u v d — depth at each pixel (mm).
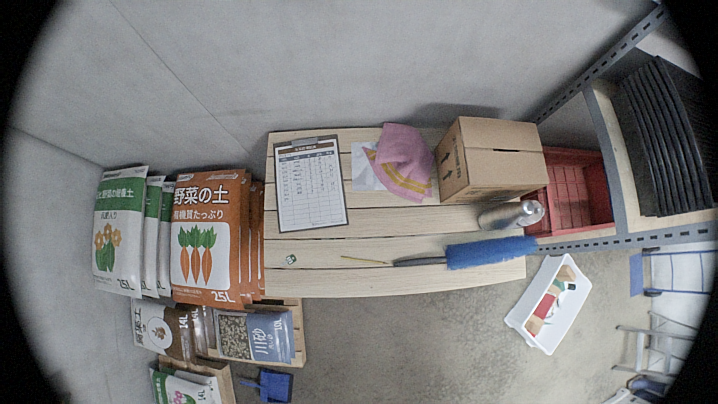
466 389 1408
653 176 360
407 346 1482
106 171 1063
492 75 614
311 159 870
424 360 1461
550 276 1397
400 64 599
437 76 642
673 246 1324
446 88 696
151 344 1027
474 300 1543
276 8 401
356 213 840
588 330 1469
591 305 1513
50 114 488
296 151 875
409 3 406
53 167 688
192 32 411
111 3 265
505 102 744
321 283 795
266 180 858
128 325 1105
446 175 778
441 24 456
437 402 1391
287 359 1205
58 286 671
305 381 1420
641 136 384
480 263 756
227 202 1024
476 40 491
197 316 1206
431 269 808
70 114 530
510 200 857
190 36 420
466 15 421
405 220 838
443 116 863
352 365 1452
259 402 1369
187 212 1002
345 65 600
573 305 1376
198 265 958
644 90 350
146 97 585
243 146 1039
